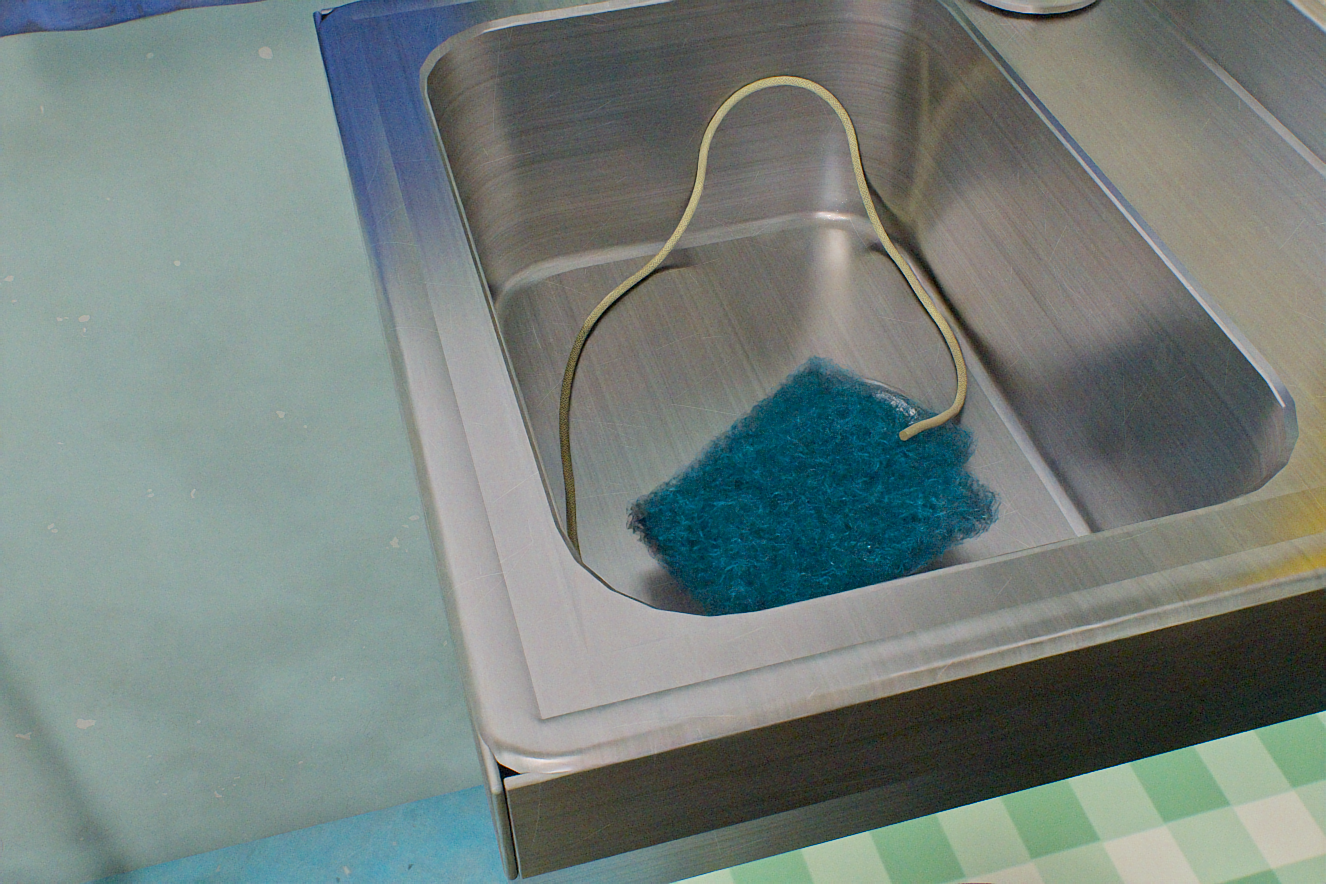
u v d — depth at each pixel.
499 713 0.415
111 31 0.855
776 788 0.436
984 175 0.687
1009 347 0.686
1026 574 0.448
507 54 0.705
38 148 0.890
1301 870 0.391
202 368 1.025
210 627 1.190
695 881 0.392
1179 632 0.439
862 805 0.459
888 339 0.731
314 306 1.016
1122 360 0.597
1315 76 0.591
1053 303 0.643
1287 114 0.612
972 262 0.711
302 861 1.370
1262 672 0.467
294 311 1.014
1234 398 0.530
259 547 1.147
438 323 0.539
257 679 1.244
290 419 1.074
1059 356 0.644
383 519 1.163
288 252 0.983
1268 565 0.447
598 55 0.718
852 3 0.733
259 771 1.323
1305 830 0.399
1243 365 0.523
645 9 0.711
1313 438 0.487
